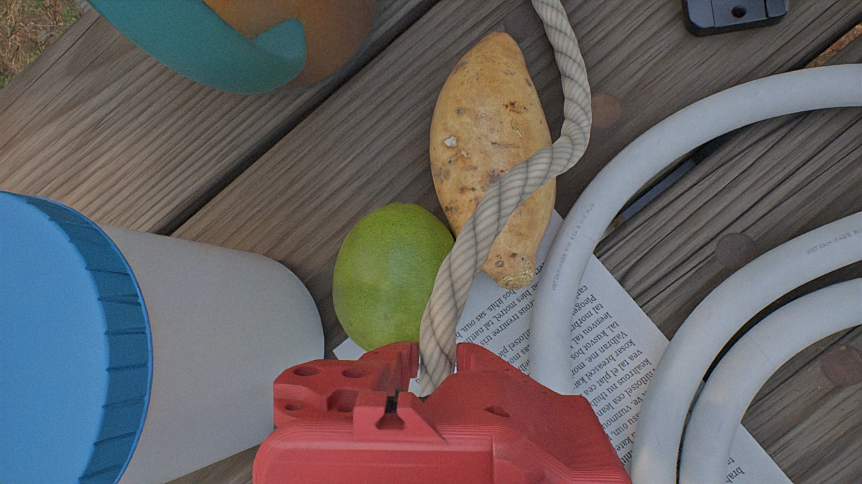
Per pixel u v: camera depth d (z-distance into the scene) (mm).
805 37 276
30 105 367
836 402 254
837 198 264
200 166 336
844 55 272
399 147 312
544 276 271
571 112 257
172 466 203
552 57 300
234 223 327
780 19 274
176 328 189
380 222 255
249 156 336
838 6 275
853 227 244
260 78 208
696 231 275
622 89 291
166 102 346
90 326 156
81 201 350
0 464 156
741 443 259
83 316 157
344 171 317
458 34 313
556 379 257
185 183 336
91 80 359
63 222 166
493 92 257
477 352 183
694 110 266
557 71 299
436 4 320
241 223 326
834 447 252
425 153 308
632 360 273
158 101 347
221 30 173
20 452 156
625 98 290
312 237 316
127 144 348
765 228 269
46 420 155
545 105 298
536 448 105
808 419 256
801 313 246
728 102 262
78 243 164
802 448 255
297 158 323
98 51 361
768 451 257
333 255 312
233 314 223
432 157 269
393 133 313
